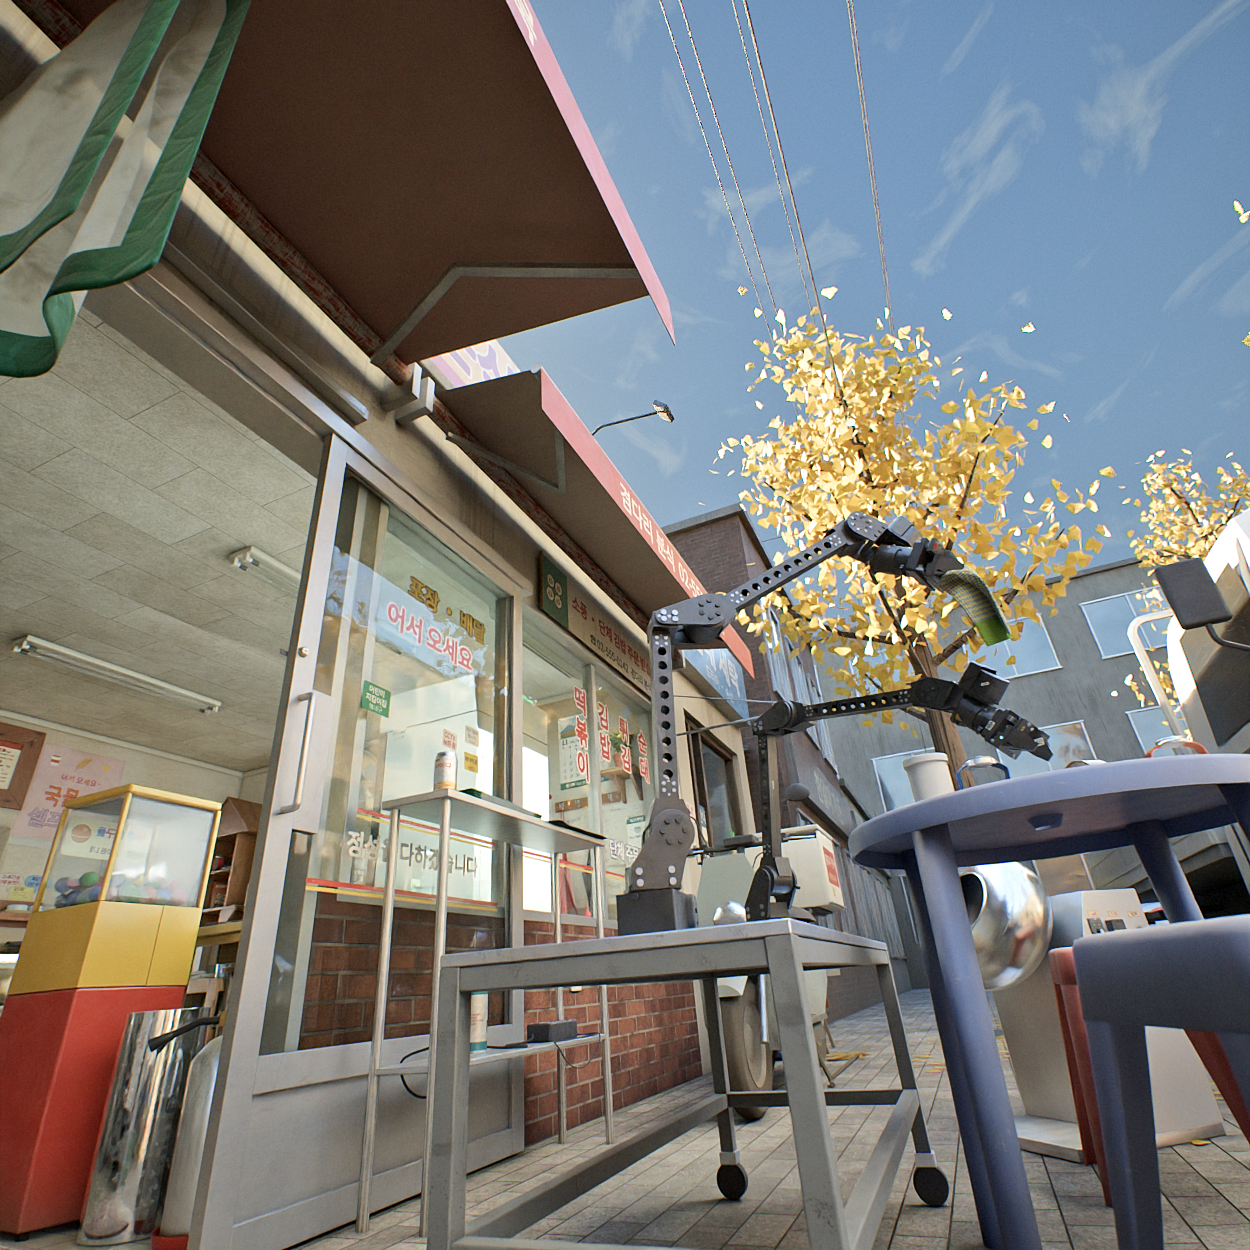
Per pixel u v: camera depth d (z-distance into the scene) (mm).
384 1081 1821
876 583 5385
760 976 2772
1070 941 1983
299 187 2011
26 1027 1888
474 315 2372
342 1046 1716
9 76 1610
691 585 3744
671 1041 3562
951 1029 1339
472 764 2540
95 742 5295
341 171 1949
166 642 4117
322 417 2225
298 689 1874
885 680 6589
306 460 2353
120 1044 1794
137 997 1994
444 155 1869
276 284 2274
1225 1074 1598
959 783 1150
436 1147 822
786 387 7227
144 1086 1734
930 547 1287
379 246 2162
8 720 4821
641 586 4134
